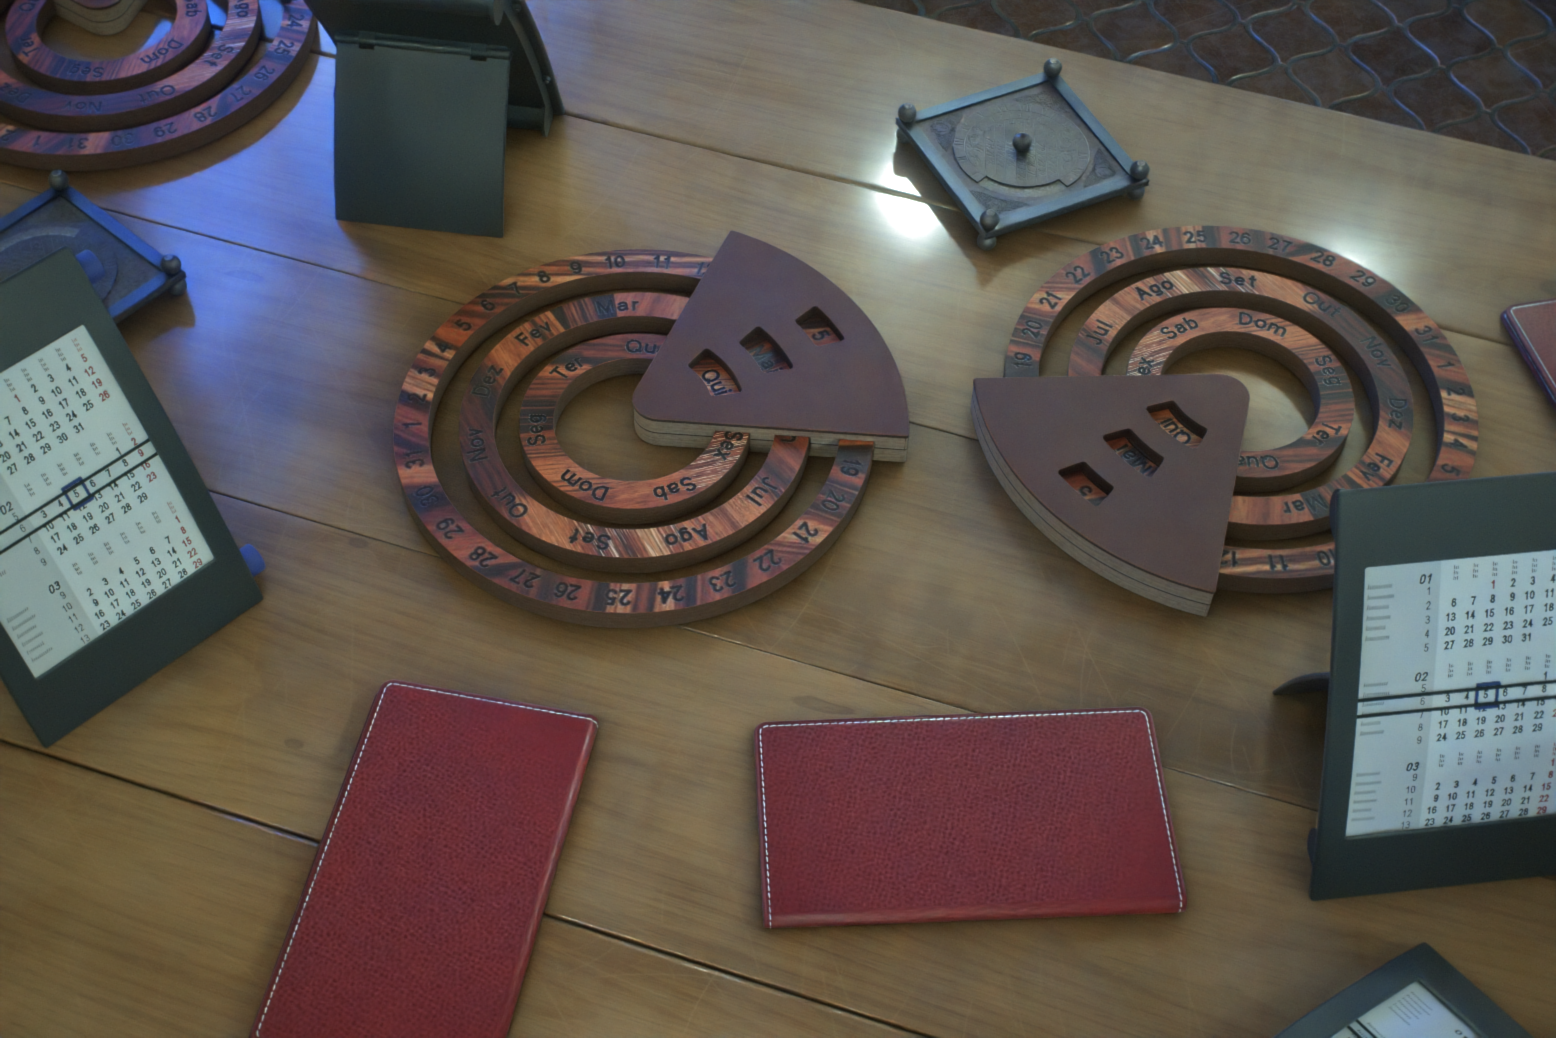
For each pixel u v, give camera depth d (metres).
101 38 1.188
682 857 0.872
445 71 1.065
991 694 0.925
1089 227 1.110
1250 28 2.390
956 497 0.994
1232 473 0.980
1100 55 2.354
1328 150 1.152
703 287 1.048
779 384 1.008
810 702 0.921
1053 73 1.156
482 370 1.019
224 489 0.988
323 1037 0.810
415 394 1.008
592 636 0.940
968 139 1.129
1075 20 2.393
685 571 0.964
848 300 1.044
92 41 1.187
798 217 1.110
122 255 1.063
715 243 1.097
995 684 0.929
